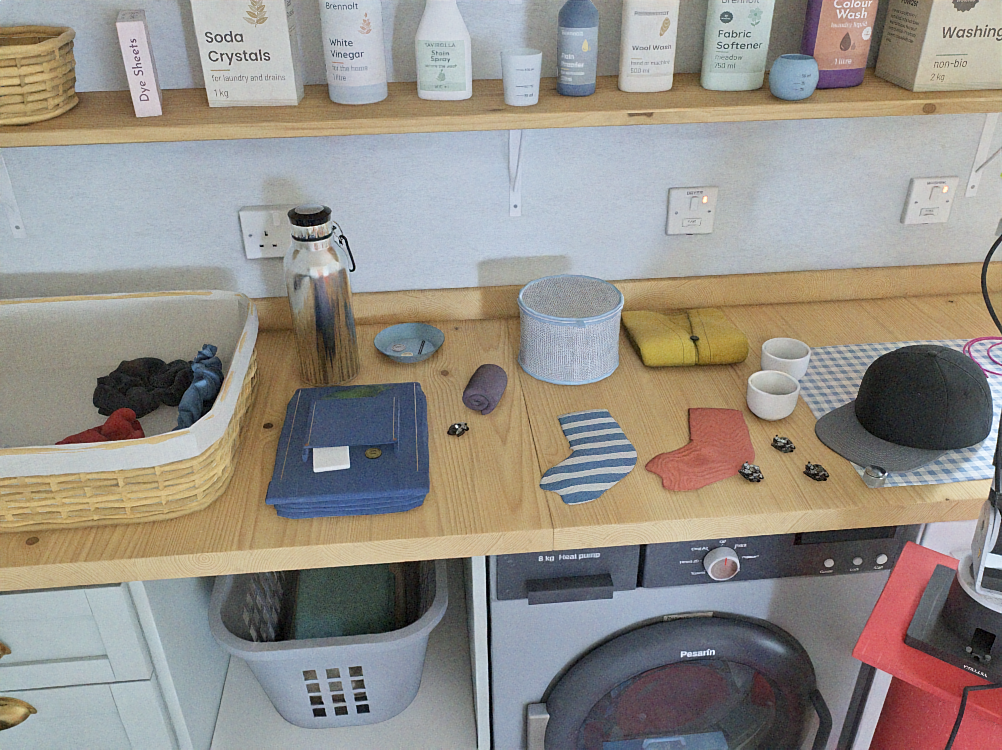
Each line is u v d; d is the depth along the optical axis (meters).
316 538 1.085
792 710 1.352
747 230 1.587
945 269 1.645
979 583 0.917
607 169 1.502
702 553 1.213
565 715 1.302
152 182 1.438
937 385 1.192
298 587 1.510
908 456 1.208
